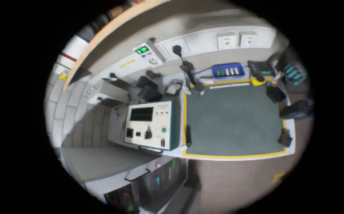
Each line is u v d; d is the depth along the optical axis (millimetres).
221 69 412
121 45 299
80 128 434
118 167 287
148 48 252
